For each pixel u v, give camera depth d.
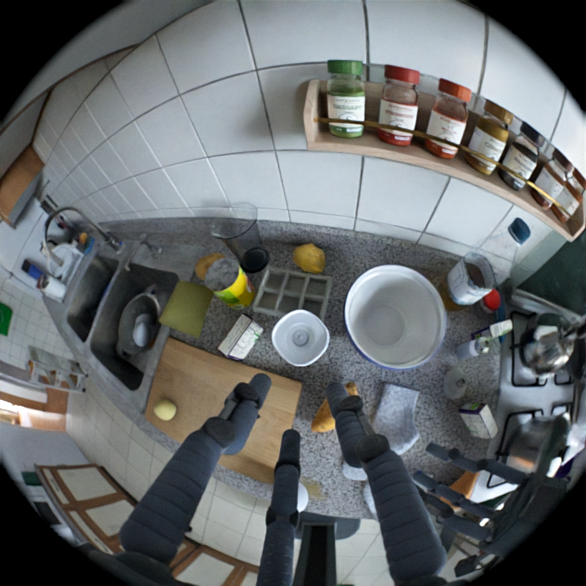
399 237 0.403
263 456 0.296
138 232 0.663
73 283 0.639
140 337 0.484
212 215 0.510
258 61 0.147
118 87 0.140
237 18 0.074
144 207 0.530
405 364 0.286
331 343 0.396
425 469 0.248
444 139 0.140
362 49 0.108
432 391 0.321
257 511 0.800
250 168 0.342
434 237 0.362
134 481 0.860
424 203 0.300
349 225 0.421
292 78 0.170
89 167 0.347
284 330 0.314
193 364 0.389
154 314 0.647
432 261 0.400
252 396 0.107
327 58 0.133
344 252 0.481
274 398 0.345
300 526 0.578
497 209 0.228
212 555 0.481
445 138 0.144
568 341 0.139
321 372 0.374
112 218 0.643
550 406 0.192
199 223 0.521
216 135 0.278
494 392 0.280
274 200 0.412
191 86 0.181
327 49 0.120
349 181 0.318
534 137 0.064
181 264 0.536
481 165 0.146
